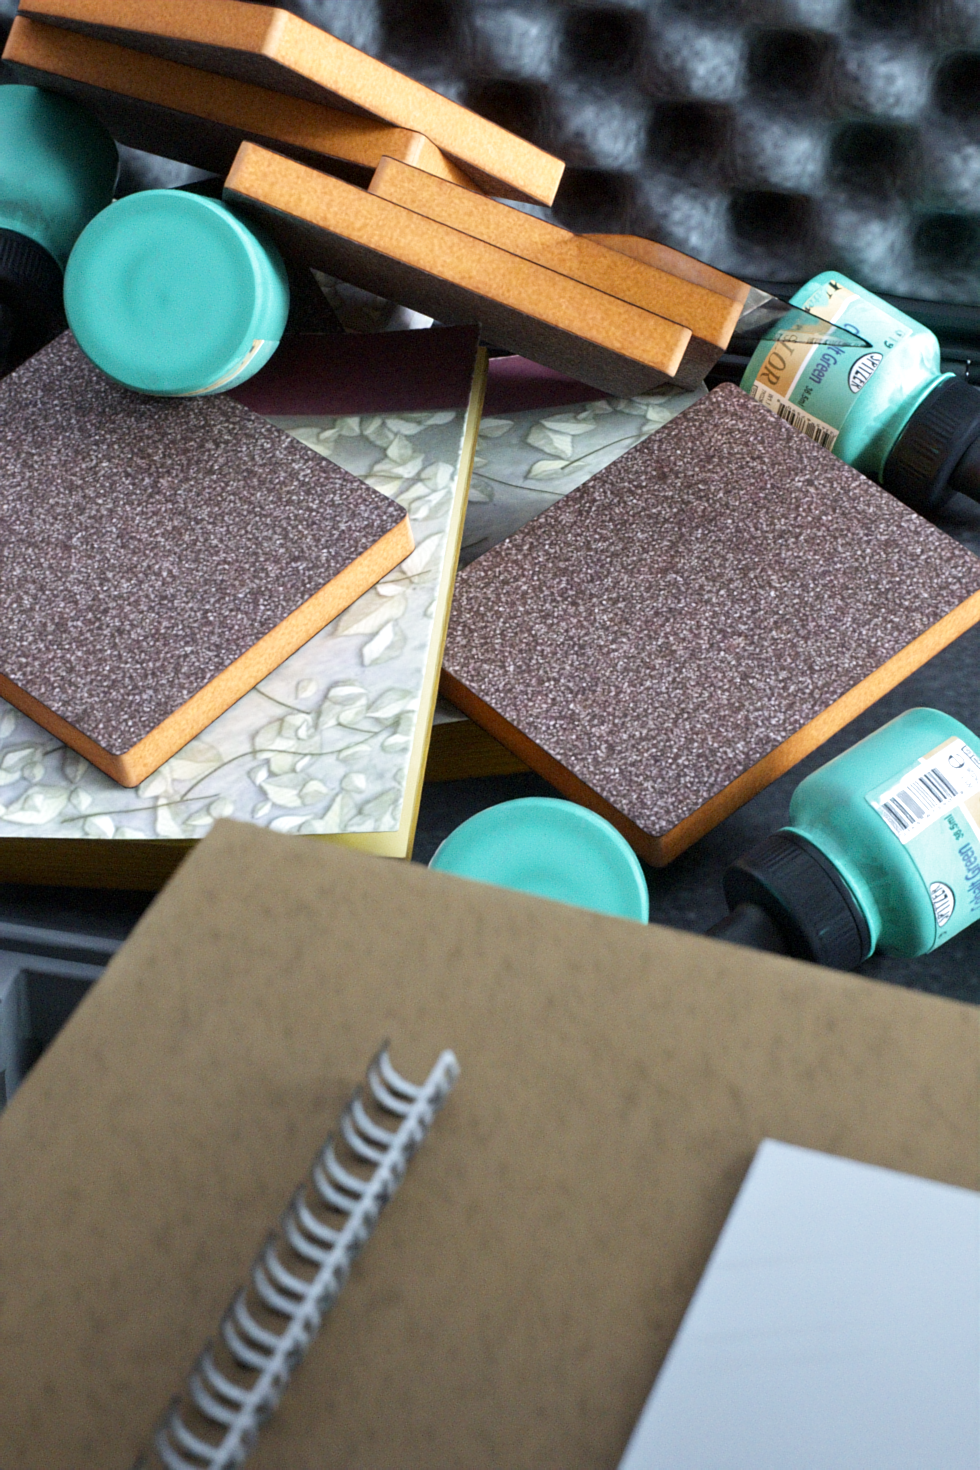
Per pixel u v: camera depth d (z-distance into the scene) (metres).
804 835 0.849
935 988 0.866
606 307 0.898
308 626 0.884
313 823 0.849
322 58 0.919
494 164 0.975
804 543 0.929
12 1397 0.380
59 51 0.970
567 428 1.023
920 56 1.023
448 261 0.895
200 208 0.889
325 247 0.927
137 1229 0.401
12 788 0.871
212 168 1.052
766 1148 0.410
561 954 0.440
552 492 0.998
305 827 0.849
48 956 0.852
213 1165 0.409
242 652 0.870
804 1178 0.406
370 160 0.946
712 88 1.037
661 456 0.952
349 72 0.927
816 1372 0.383
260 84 0.952
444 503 0.910
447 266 0.895
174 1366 0.384
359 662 0.880
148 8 0.935
